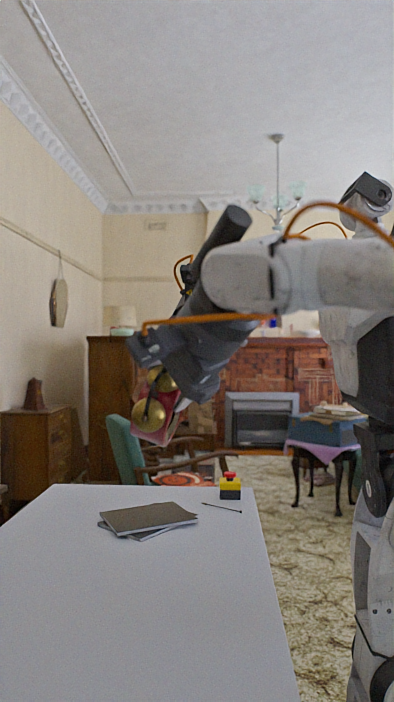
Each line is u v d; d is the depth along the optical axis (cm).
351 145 423.4
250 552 111.4
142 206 593.4
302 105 354.0
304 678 172.1
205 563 105.6
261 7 250.2
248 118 375.2
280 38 276.0
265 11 253.2
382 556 76.9
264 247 44.5
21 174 358.2
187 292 89.9
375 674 79.3
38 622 81.7
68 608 86.5
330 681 170.2
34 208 384.1
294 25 264.3
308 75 314.2
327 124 384.0
